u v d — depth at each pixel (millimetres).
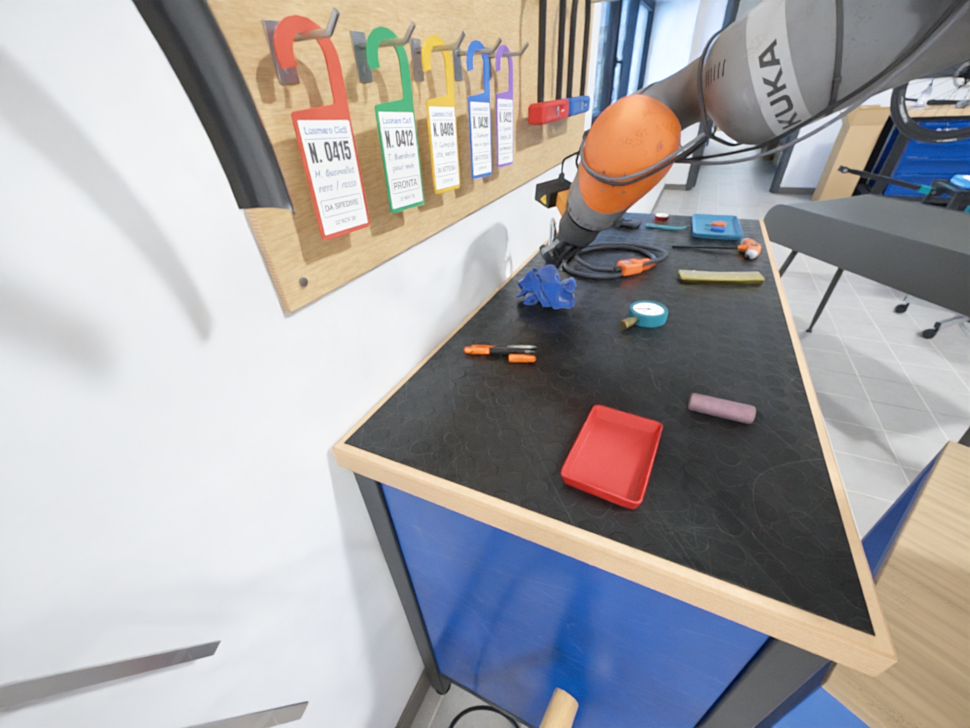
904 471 1509
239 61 316
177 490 353
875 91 371
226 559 413
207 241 332
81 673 267
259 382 404
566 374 601
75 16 241
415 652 924
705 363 608
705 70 463
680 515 399
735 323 701
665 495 419
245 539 429
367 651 720
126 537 324
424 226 584
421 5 485
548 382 587
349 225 412
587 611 485
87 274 269
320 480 514
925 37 341
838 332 2316
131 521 325
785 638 336
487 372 615
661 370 598
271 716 306
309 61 368
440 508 501
